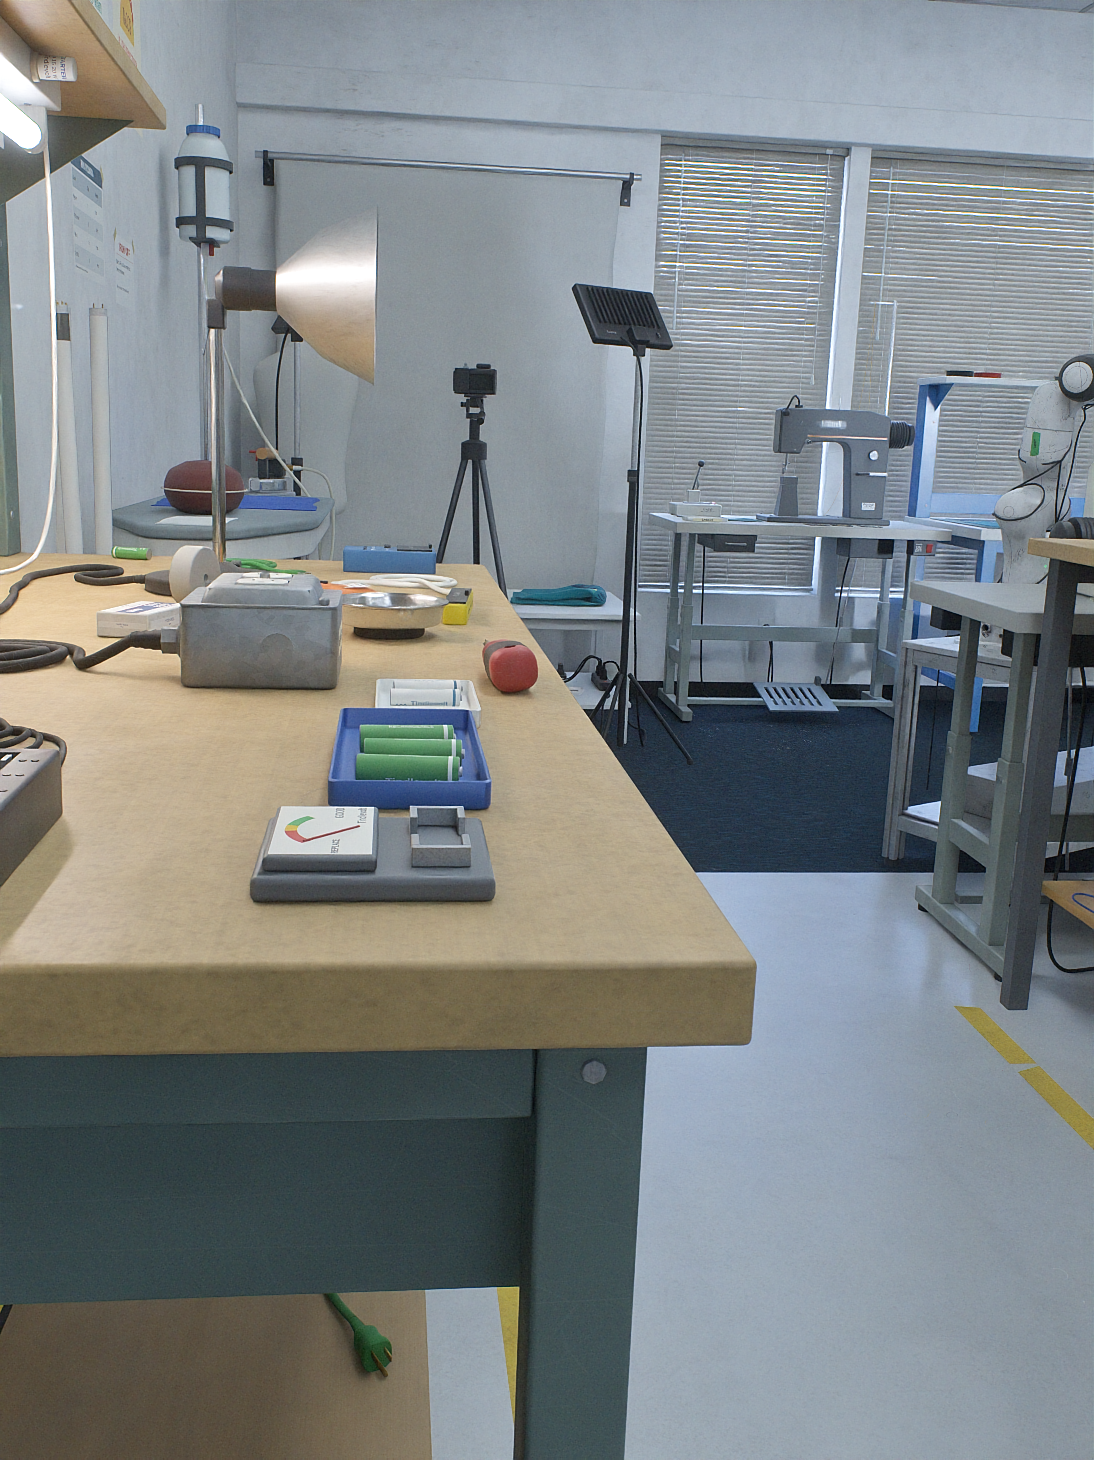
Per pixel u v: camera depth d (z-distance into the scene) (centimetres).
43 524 231.6
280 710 84.1
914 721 345.9
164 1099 49.1
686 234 542.1
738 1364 160.2
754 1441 148.0
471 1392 153.9
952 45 534.1
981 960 290.4
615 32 519.4
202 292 358.6
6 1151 56.0
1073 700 597.4
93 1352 128.0
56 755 58.8
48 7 118.4
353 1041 45.4
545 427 536.5
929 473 552.9
